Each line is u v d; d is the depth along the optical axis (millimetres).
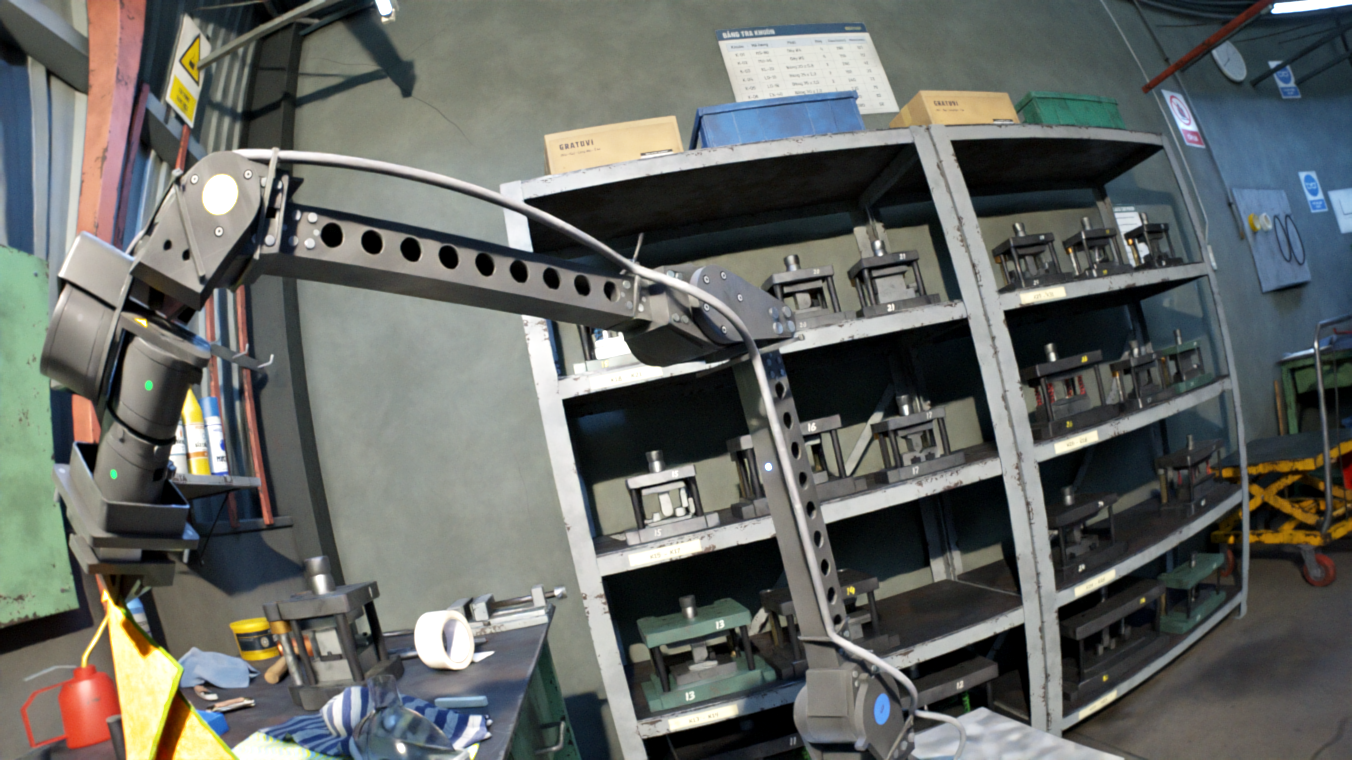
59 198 998
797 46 2589
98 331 252
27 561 703
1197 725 1385
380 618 2259
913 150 1977
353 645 903
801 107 1999
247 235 328
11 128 906
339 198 2371
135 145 1173
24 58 943
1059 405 1967
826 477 1859
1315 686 1268
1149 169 2749
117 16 974
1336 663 1326
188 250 294
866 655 641
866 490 1801
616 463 2386
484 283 468
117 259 265
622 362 1795
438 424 2340
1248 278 2797
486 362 2374
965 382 2530
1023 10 2762
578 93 2490
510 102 2463
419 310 2367
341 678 915
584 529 1698
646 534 1772
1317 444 1857
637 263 569
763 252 2498
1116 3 2897
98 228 948
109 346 258
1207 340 2698
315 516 2134
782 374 688
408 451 2322
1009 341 1848
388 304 2358
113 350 264
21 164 913
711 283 597
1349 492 1868
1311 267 2919
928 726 1877
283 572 2001
